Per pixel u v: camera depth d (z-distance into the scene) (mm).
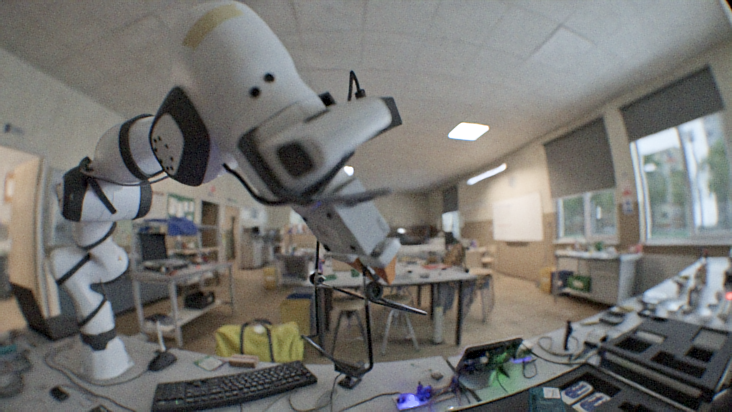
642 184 1892
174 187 3961
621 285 1730
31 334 332
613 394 244
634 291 1794
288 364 639
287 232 5249
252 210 8344
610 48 1290
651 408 147
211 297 2824
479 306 3209
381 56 2152
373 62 2254
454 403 452
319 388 547
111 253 443
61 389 224
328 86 2697
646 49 1040
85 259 382
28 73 727
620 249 2219
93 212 282
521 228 4651
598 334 525
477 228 6684
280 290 4641
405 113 3446
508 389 459
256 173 156
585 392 280
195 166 176
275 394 496
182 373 512
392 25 1707
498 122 3510
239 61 128
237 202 7065
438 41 1872
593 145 2613
